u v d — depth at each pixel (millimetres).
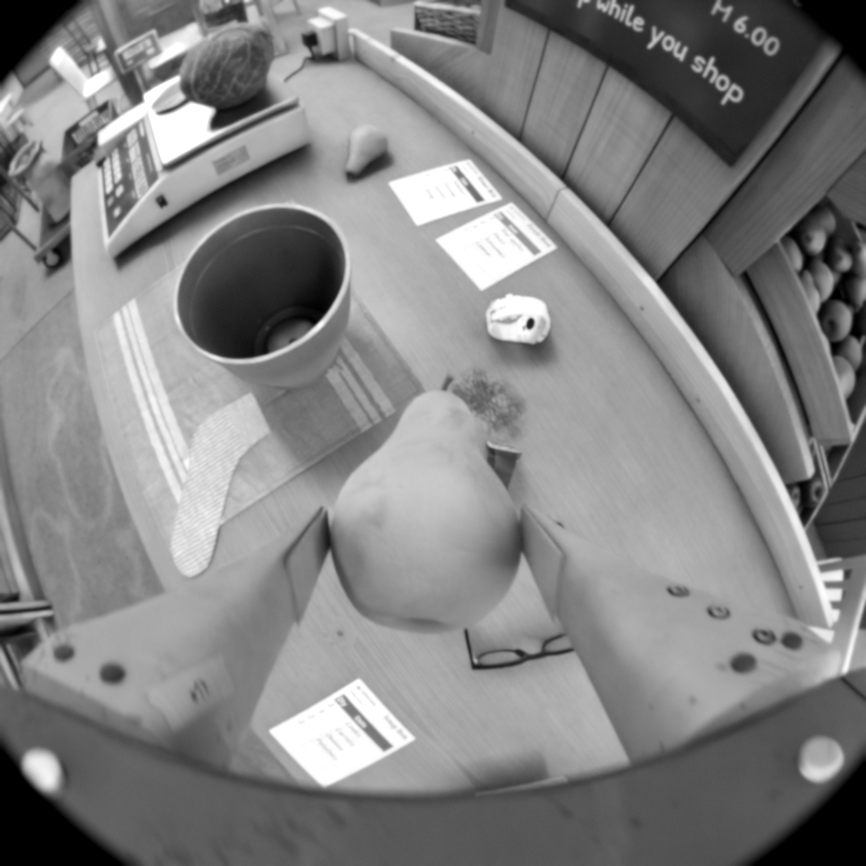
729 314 447
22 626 925
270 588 82
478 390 518
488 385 520
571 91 416
